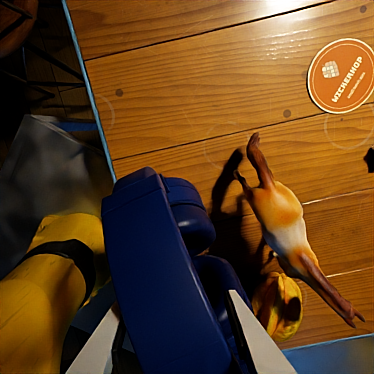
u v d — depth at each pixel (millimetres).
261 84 376
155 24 356
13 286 316
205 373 93
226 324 188
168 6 352
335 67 371
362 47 367
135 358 1725
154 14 354
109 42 360
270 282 404
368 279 448
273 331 396
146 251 105
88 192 515
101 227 512
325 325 466
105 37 358
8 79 1341
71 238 445
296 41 365
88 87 372
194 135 389
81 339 1684
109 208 125
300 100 382
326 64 370
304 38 364
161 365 93
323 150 399
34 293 313
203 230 205
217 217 418
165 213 113
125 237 111
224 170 402
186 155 396
